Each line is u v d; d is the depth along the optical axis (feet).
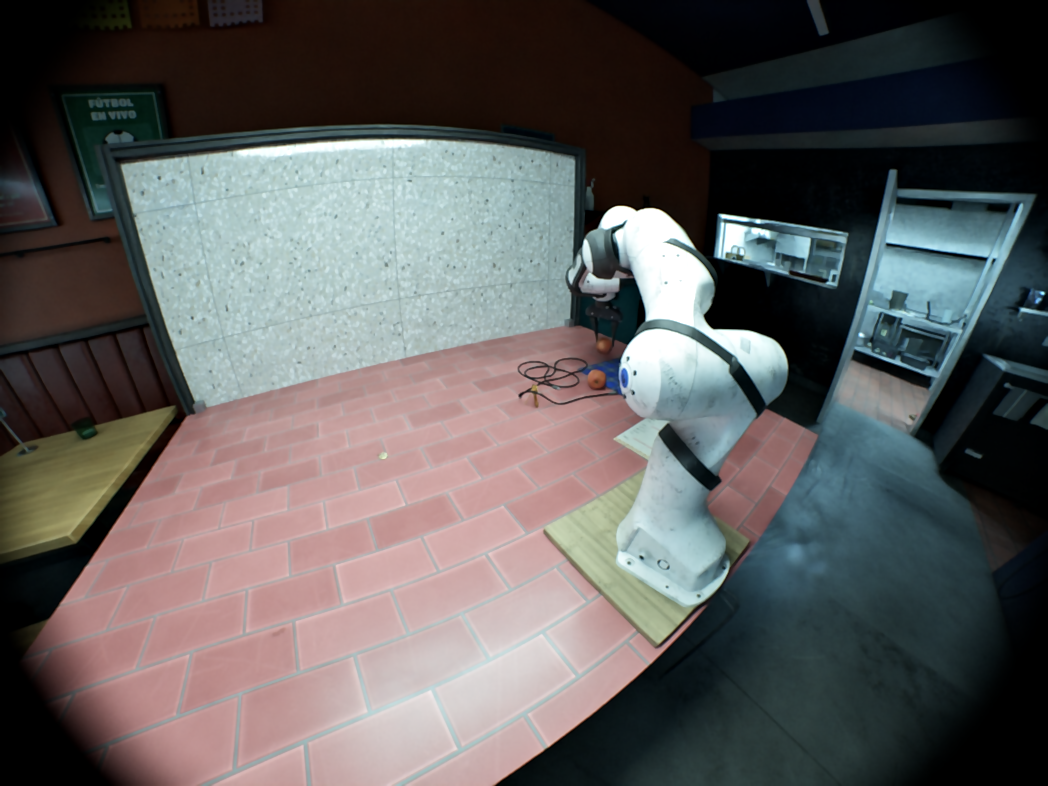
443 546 1.735
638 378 1.099
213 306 2.660
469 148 3.640
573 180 4.656
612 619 1.302
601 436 2.776
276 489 1.967
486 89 5.197
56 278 2.466
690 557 1.301
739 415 1.149
